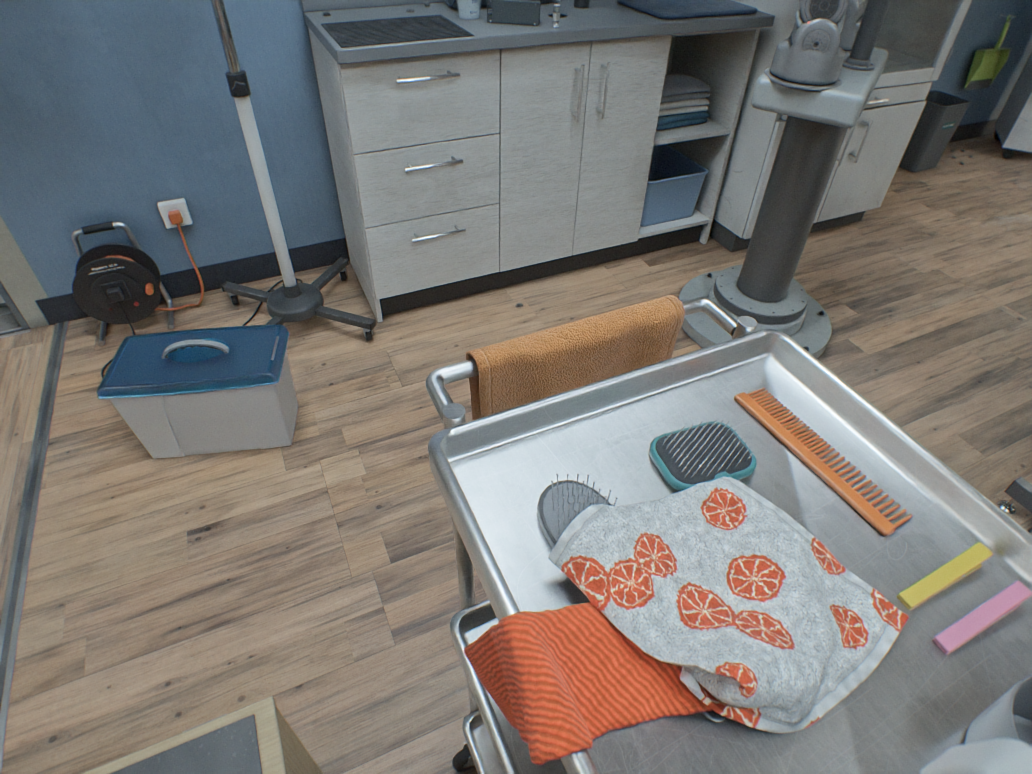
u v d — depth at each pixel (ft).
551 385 2.179
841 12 4.298
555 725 1.168
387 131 5.514
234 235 7.009
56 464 5.218
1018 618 1.476
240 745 2.225
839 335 6.939
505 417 1.822
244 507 4.951
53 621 4.172
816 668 1.280
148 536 4.714
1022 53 11.174
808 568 1.497
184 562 4.557
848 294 7.591
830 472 1.787
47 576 4.426
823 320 6.884
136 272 6.215
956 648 1.417
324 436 5.563
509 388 2.127
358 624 4.245
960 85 10.969
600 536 1.462
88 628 4.146
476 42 5.265
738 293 6.689
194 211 6.648
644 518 1.528
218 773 2.153
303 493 5.077
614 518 1.502
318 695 3.879
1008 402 6.162
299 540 4.737
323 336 6.660
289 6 5.847
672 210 7.943
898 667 1.381
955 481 1.680
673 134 7.157
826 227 8.866
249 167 6.618
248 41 5.880
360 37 5.112
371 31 5.283
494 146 6.072
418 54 5.120
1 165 5.608
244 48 5.902
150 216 6.478
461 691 3.929
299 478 5.193
